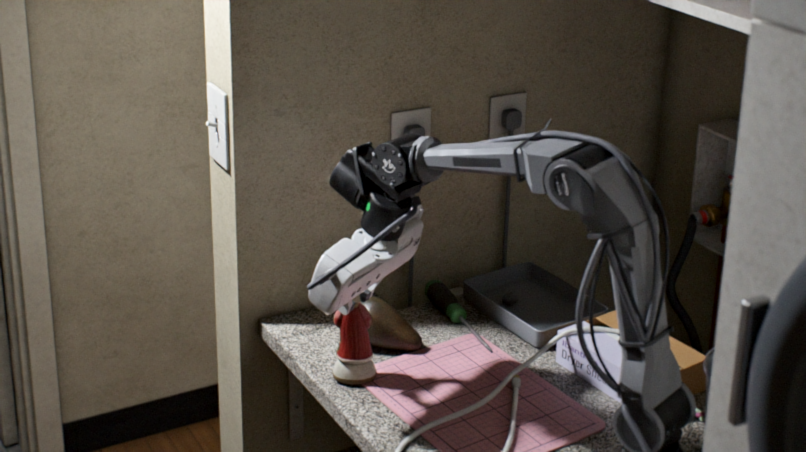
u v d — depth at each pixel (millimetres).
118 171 2909
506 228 2043
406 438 1562
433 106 1915
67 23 2740
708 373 1459
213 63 1777
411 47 1862
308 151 1823
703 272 2138
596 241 2186
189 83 2935
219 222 1860
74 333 2977
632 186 1352
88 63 2793
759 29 1005
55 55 2748
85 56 2784
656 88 2149
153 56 2868
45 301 2898
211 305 3151
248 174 1783
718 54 2024
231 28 1700
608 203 1319
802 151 984
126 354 3067
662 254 2228
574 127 2078
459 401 1657
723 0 1631
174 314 3103
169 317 3098
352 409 1636
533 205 2084
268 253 1841
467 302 1937
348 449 1903
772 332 977
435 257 2008
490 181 2019
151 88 2889
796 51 974
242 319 1852
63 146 2821
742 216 1056
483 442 1567
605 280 2227
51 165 2820
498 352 1785
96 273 2959
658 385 1358
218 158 1802
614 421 1379
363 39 1814
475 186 2006
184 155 2985
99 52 2798
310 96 1797
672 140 2157
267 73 1749
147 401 3139
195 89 2947
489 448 1555
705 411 1501
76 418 3049
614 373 1671
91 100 2822
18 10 2663
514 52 1965
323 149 1836
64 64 2765
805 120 977
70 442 3057
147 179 2954
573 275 2182
